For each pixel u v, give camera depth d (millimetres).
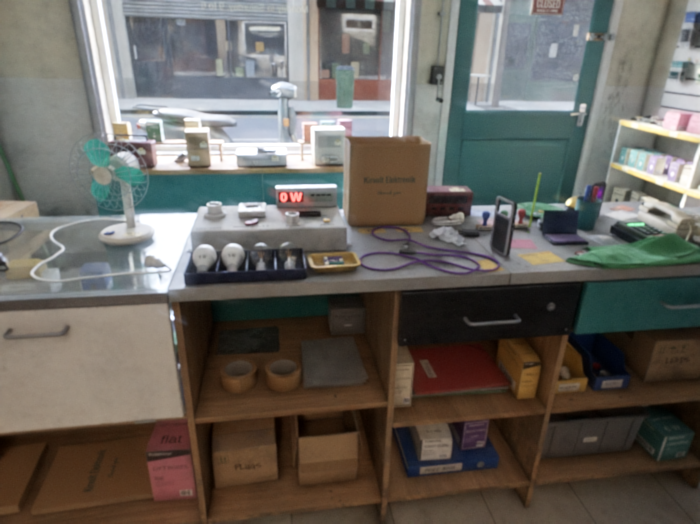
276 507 1535
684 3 3149
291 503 1550
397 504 1697
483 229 1571
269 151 2934
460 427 1691
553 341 1471
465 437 1680
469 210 1677
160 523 1478
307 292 1217
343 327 1731
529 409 1526
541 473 1683
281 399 1418
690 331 1665
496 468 1697
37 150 3033
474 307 1307
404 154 1514
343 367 1565
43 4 2746
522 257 1382
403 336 1309
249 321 1807
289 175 2979
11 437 1780
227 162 3033
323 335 1733
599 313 1379
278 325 1787
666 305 1373
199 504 1464
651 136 3392
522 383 1546
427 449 1638
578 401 1566
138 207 2917
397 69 3263
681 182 2886
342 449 1559
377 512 1659
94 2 2861
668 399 1592
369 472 1668
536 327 1365
